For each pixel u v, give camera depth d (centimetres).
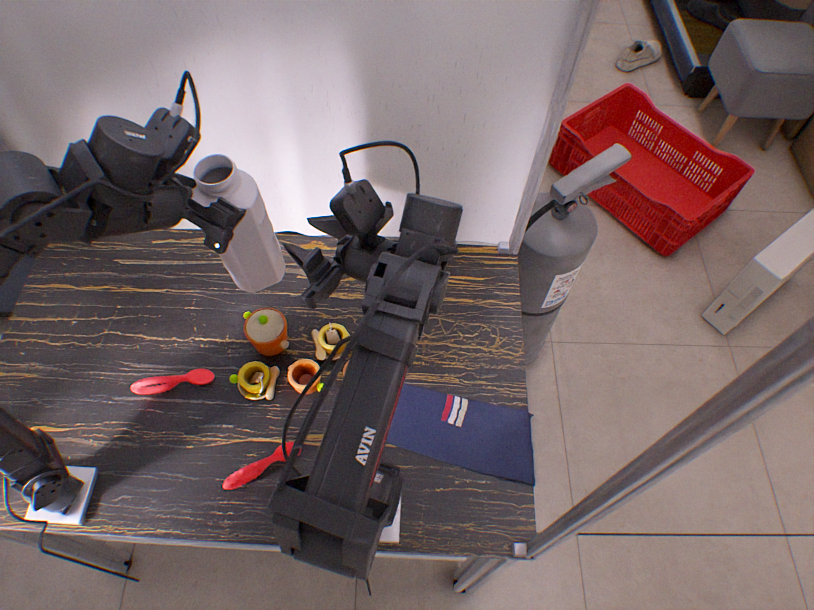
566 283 144.1
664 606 148.8
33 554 150.4
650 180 225.0
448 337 107.3
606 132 238.2
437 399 100.6
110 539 131.1
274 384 99.7
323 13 77.5
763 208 221.6
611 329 191.4
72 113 94.2
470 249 117.9
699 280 202.9
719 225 216.3
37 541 108.8
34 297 108.9
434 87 87.0
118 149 51.2
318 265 66.5
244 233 76.7
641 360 185.8
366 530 47.1
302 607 146.3
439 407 99.9
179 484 92.0
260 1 76.3
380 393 51.7
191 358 103.4
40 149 101.5
